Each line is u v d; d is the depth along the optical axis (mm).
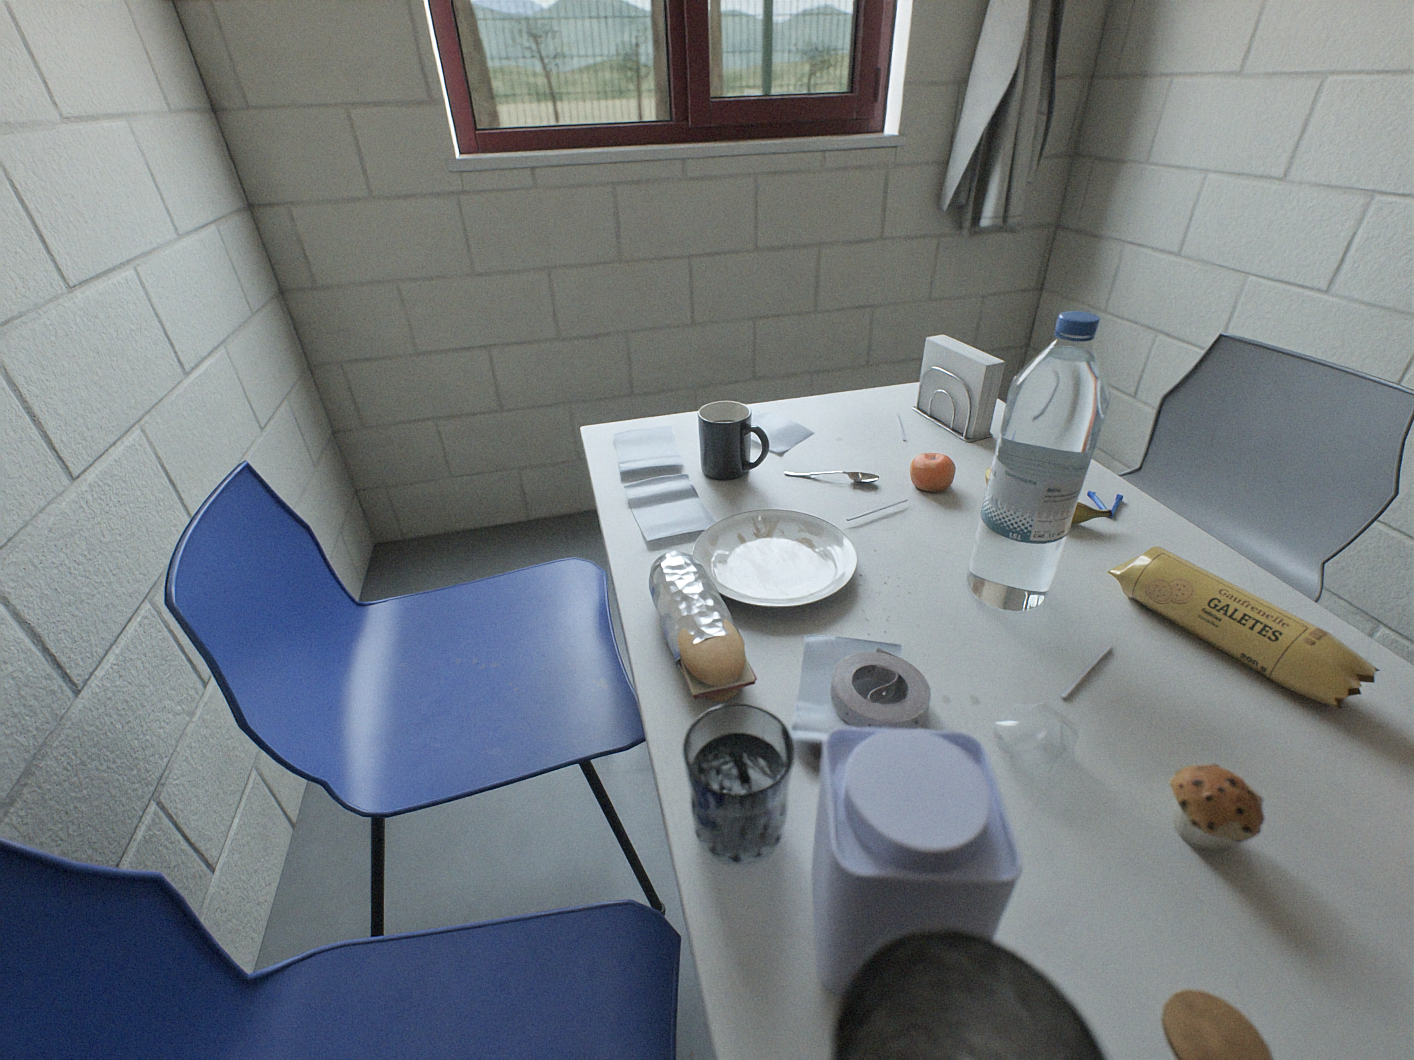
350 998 686
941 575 807
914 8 1758
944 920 381
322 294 1769
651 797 1391
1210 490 1339
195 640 703
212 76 1490
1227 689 649
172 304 1220
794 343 2176
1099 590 776
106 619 925
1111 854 517
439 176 1694
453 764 922
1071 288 2168
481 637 1146
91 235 1027
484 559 2102
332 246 1717
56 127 992
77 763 834
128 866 890
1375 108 1333
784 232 1981
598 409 2130
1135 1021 427
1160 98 1768
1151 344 1916
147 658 996
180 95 1379
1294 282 1526
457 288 1842
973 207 2050
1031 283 2275
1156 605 721
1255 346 1242
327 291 1768
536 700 1023
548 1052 649
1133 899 489
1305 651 616
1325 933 466
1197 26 1645
